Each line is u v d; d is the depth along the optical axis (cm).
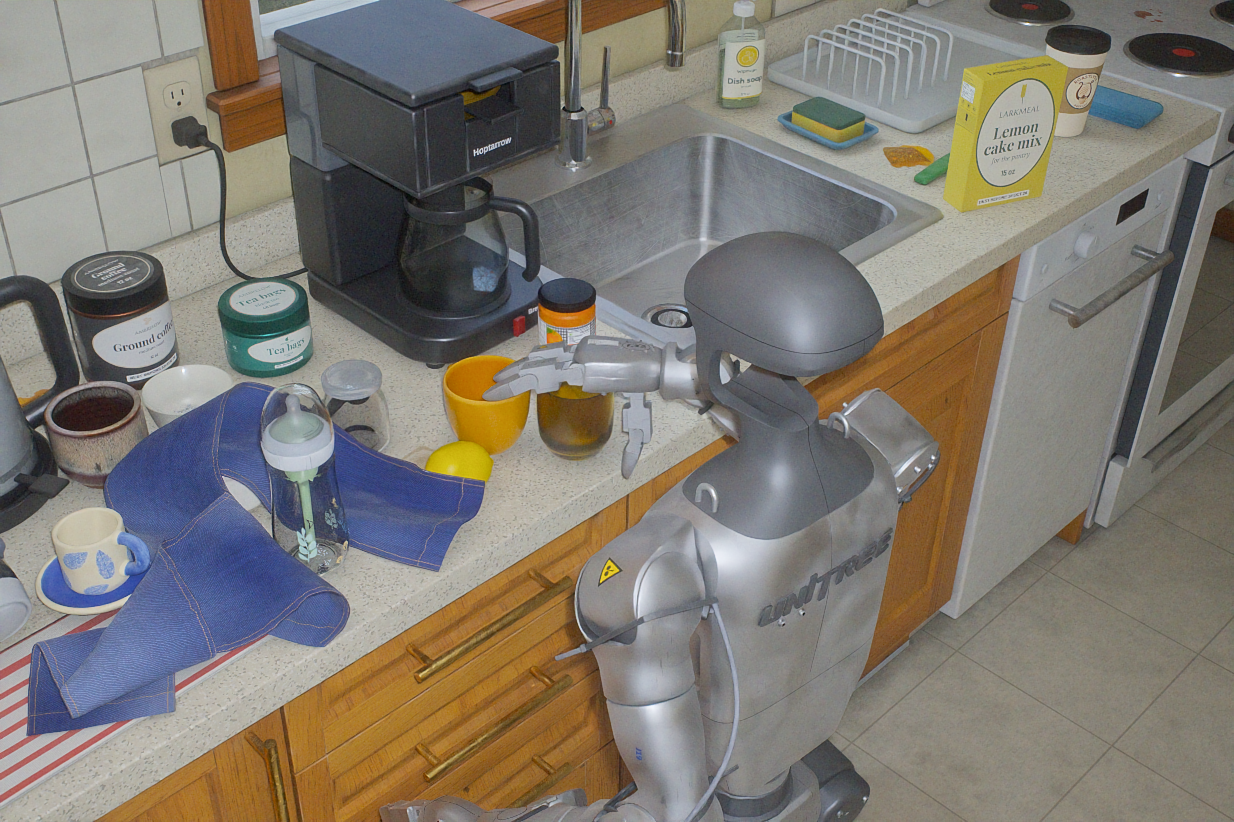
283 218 178.7
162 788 124.5
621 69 214.8
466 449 140.3
